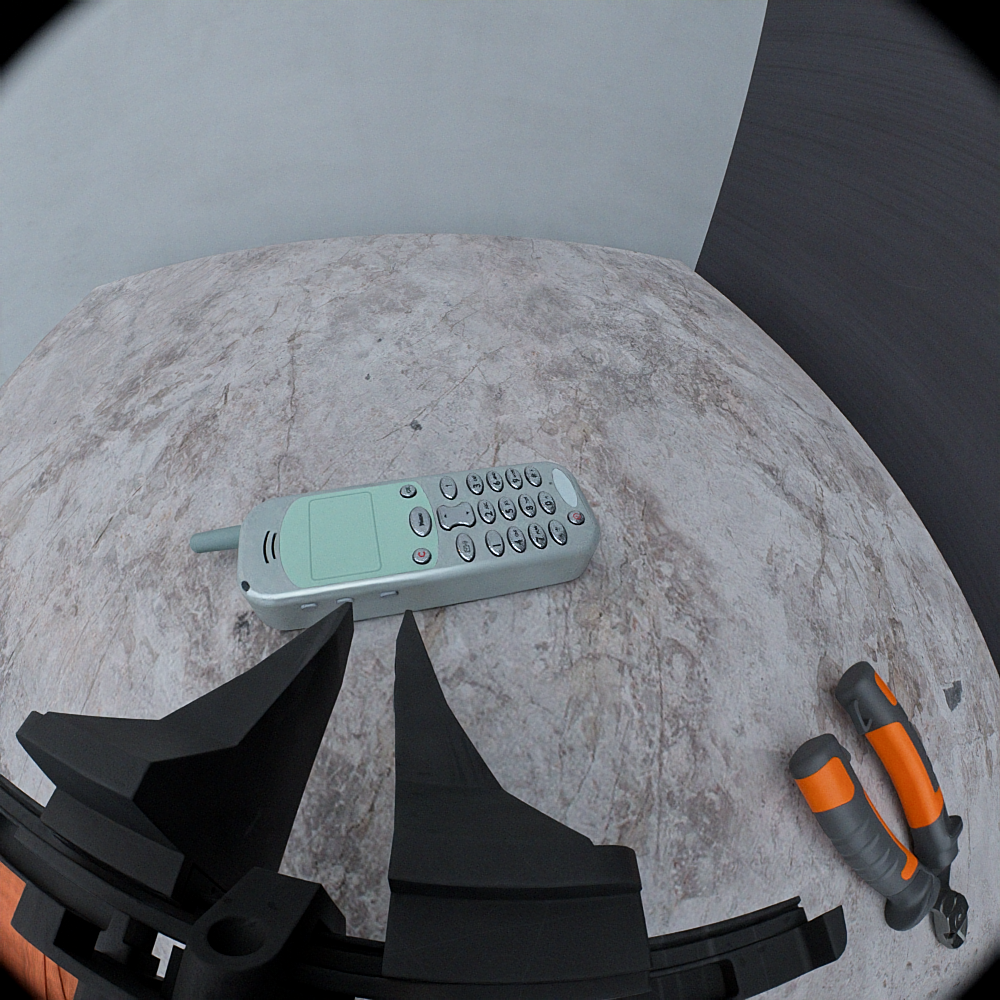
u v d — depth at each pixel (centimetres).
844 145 24.8
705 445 24.4
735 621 17.1
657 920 9.5
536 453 22.0
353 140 38.0
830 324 35.6
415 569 14.5
